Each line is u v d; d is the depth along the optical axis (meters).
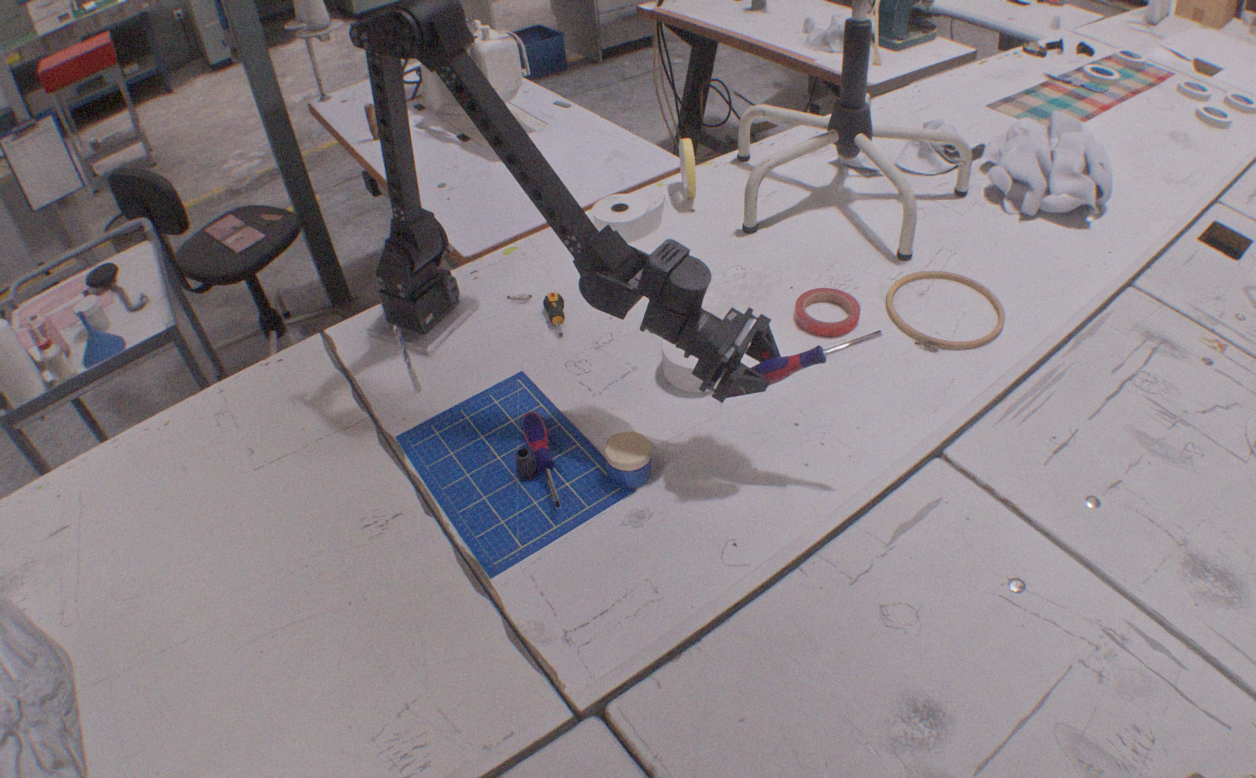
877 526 0.909
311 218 2.401
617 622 0.845
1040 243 1.366
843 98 1.370
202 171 3.652
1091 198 1.372
